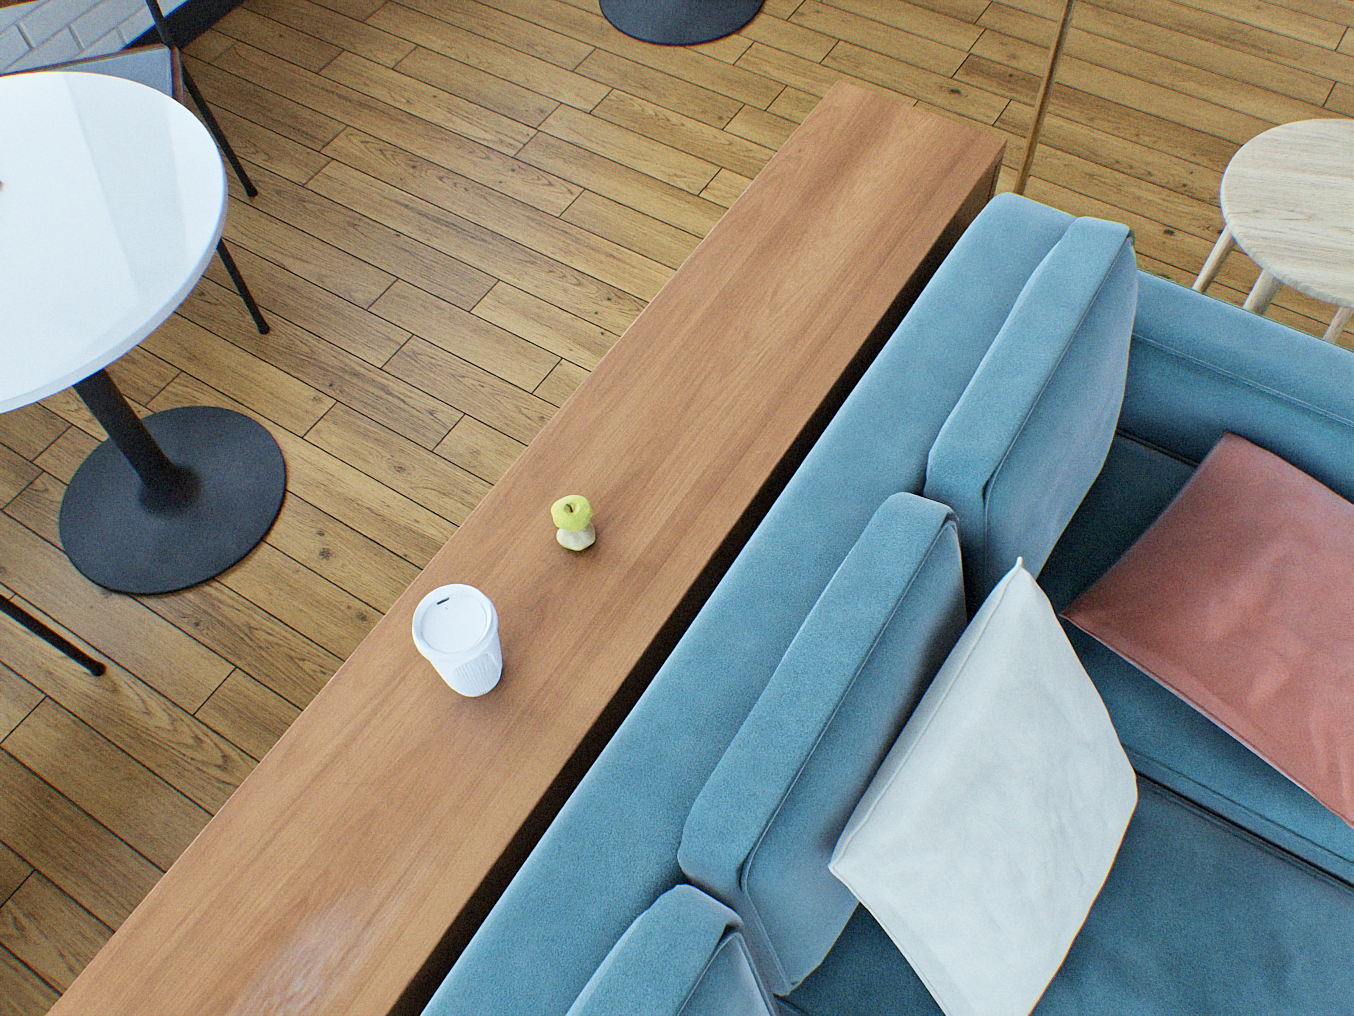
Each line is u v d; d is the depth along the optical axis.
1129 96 2.918
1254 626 1.510
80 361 1.613
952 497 1.371
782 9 3.163
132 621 2.237
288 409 2.497
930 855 1.185
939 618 1.337
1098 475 1.792
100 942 1.918
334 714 1.338
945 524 1.327
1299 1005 1.392
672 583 1.411
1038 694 1.278
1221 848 1.503
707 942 1.081
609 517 1.465
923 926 1.211
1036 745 1.261
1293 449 1.721
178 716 2.128
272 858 1.252
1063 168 2.791
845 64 3.030
